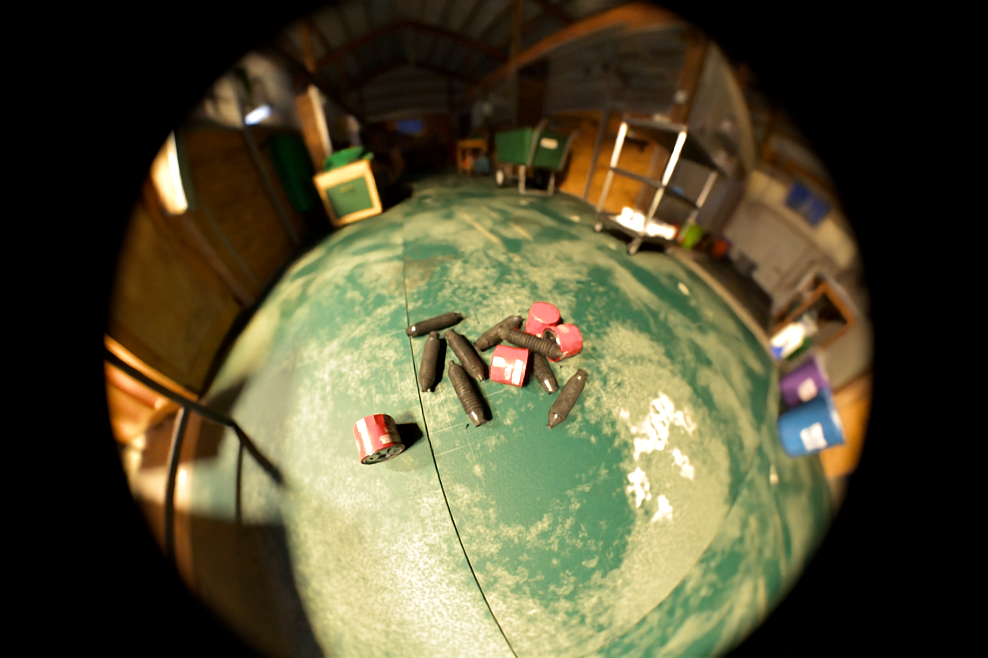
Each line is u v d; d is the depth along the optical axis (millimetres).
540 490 335
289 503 250
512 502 322
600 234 1202
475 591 207
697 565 151
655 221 1008
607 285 768
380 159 4980
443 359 519
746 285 1329
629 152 1094
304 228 1234
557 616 162
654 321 645
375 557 229
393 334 569
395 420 414
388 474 341
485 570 236
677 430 387
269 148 488
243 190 444
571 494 326
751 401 402
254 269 707
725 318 733
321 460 334
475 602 191
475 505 317
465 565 242
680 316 684
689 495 276
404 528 277
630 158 1127
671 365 518
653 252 1148
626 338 582
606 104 869
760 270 1399
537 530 286
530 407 445
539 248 942
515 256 871
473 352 503
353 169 1022
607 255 971
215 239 343
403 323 597
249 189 494
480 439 399
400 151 4976
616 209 1616
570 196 2139
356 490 310
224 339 548
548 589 205
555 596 193
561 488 335
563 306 661
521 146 1470
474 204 1515
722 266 1521
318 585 149
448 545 265
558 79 1012
